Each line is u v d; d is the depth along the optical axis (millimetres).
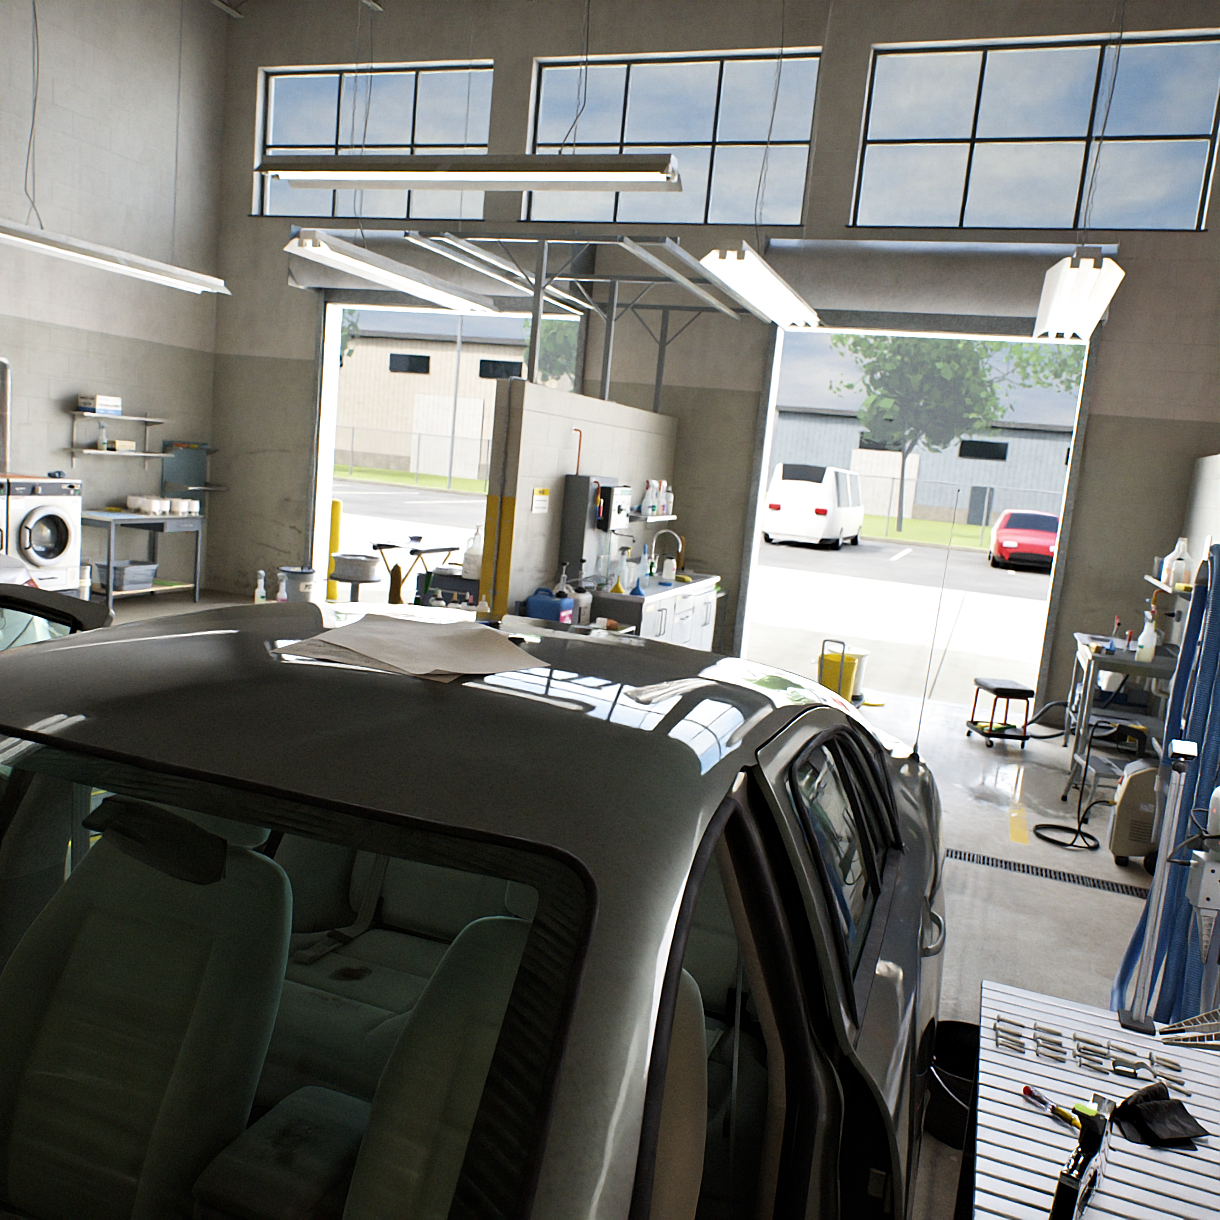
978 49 8424
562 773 1308
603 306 9168
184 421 10783
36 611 2410
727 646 9460
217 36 10525
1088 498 8343
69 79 9029
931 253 8115
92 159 9345
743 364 9171
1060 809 6233
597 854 1162
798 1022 1473
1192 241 7938
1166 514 8167
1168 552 8187
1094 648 6709
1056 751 7666
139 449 10277
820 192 8817
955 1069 3160
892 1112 1528
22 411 9018
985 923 4473
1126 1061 1930
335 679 1534
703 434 9350
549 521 7005
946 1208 2682
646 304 9036
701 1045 1579
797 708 1931
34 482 8446
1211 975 3383
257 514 11063
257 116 10622
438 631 1876
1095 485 8317
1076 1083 1853
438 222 10035
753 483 9168
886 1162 1545
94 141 9340
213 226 10805
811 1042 1525
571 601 6680
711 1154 1941
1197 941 3224
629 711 1551
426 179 5898
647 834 1220
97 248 7994
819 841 2456
